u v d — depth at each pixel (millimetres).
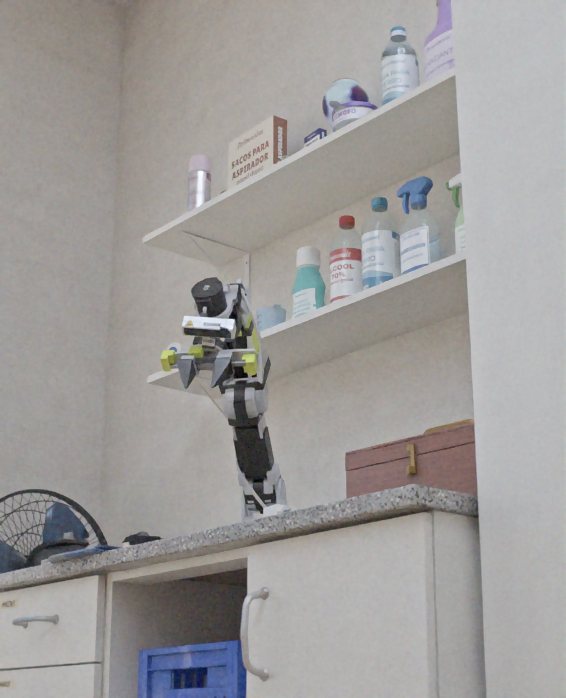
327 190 2799
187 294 3342
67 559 2357
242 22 3415
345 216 2696
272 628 1887
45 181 3625
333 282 2641
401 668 1659
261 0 3362
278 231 3023
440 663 1636
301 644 1827
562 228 1714
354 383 2732
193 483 3136
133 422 3424
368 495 1738
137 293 3552
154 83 3738
